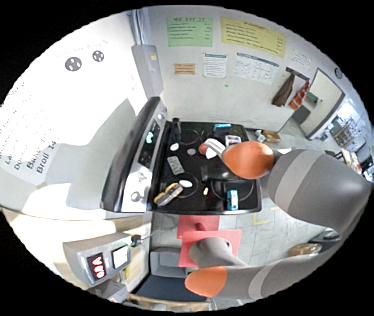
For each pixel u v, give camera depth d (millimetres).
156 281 471
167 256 990
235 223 1234
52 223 147
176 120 726
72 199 300
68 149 303
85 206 364
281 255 688
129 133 428
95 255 189
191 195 539
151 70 670
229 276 92
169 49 726
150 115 511
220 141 714
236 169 268
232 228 1197
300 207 81
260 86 1109
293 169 110
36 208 114
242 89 1249
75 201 313
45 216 138
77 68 176
